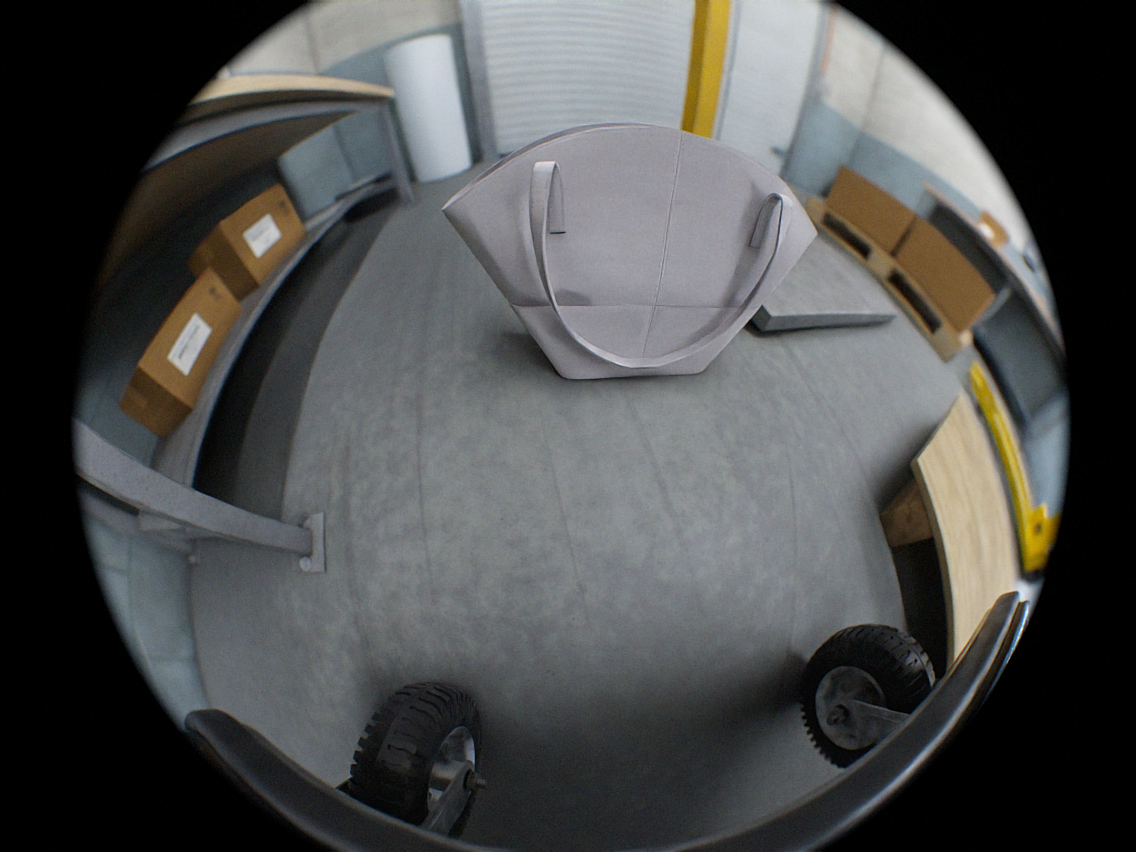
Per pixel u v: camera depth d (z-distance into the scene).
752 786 0.104
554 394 0.404
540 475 0.347
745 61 0.649
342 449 0.366
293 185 0.626
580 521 0.319
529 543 0.308
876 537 0.266
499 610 0.269
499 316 0.490
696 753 0.160
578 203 0.204
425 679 0.219
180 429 0.178
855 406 0.388
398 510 0.323
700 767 0.146
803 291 0.450
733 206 0.196
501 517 0.322
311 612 0.239
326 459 0.357
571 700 0.215
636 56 0.785
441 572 0.288
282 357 0.494
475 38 0.530
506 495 0.336
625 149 0.159
